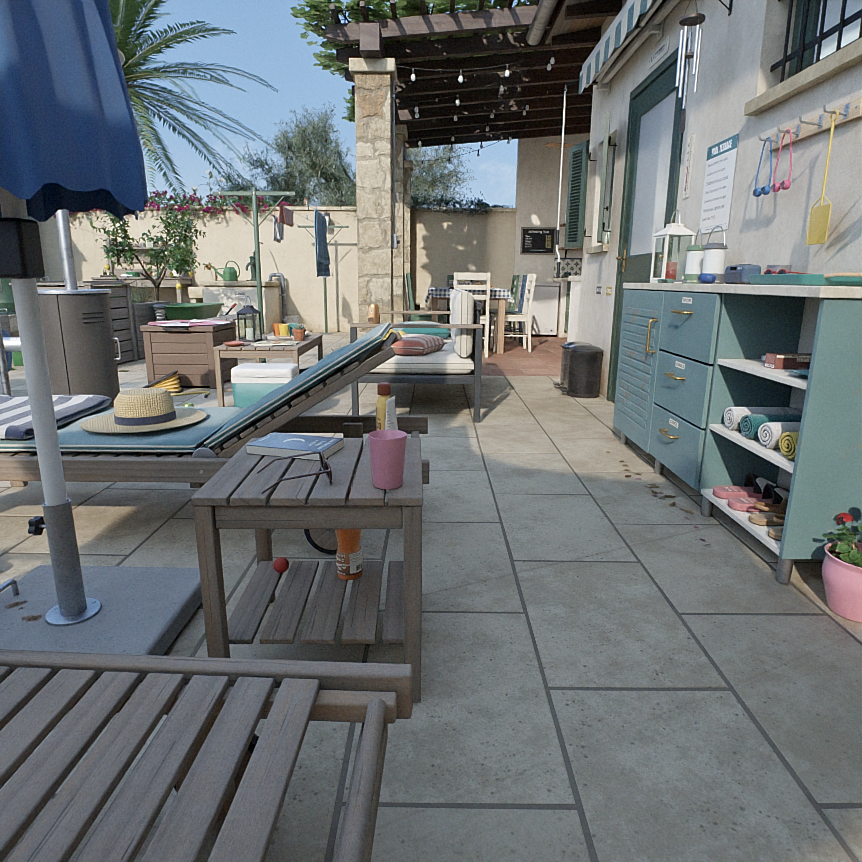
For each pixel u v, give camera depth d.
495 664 1.366
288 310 9.900
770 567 1.845
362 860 0.588
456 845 0.921
